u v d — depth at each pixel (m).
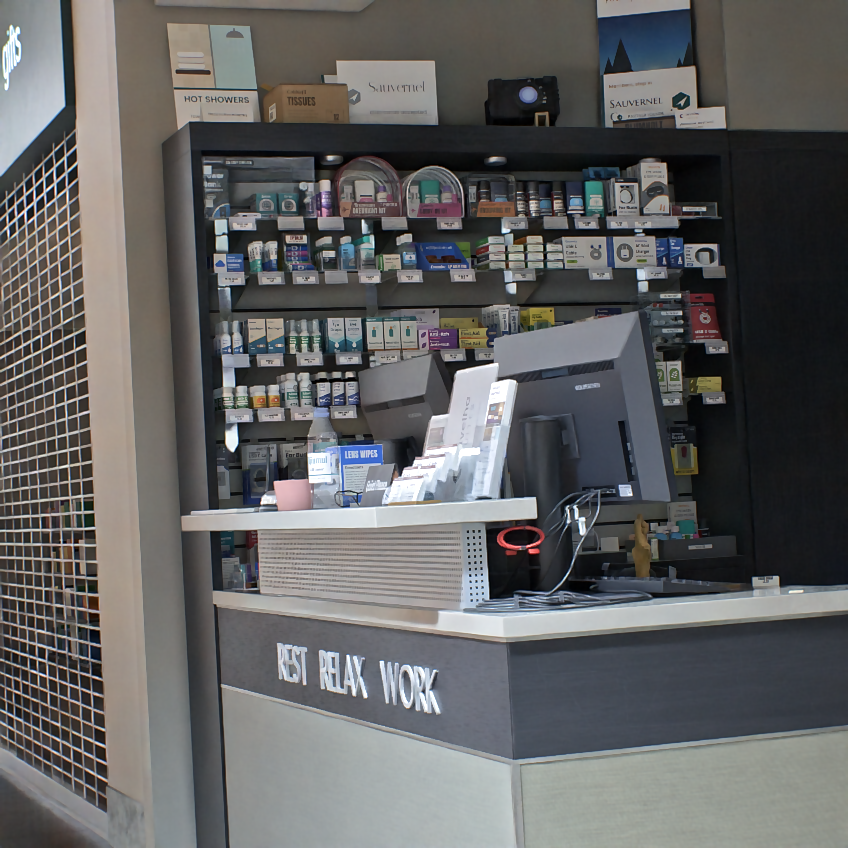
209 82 5.923
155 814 5.794
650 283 6.347
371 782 4.366
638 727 3.709
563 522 4.035
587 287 6.330
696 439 6.380
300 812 4.874
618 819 3.685
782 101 6.246
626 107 6.322
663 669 3.733
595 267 6.031
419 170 5.851
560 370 4.077
